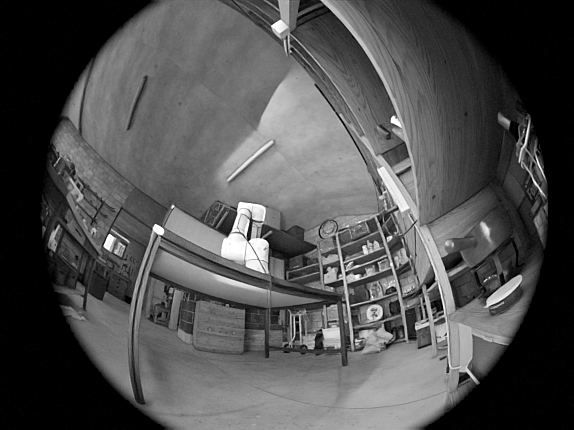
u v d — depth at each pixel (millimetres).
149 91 1337
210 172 2850
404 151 923
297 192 3360
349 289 2840
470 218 371
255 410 310
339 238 3172
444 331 593
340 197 3263
